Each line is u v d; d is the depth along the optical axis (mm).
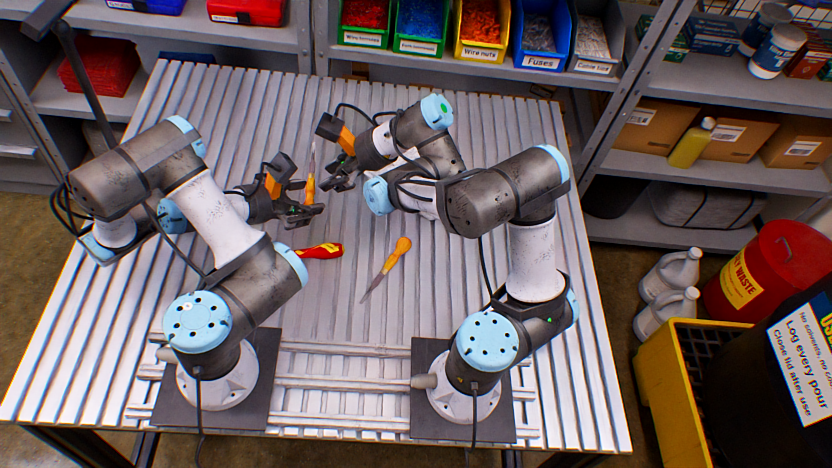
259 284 810
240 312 788
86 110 1716
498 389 910
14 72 1594
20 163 1953
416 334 1049
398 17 1571
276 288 824
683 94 1588
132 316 989
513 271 835
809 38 1650
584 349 1060
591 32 1639
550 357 1054
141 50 1909
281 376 937
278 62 1959
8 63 1568
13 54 1680
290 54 1993
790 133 1846
